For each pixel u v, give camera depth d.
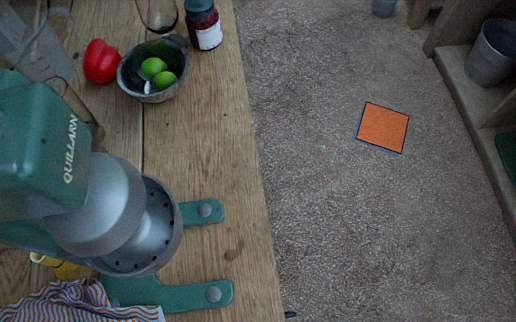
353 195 1.493
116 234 0.226
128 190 0.232
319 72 1.790
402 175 1.527
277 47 1.874
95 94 0.648
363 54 1.841
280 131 1.640
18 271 0.500
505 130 1.503
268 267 0.501
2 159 0.134
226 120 0.612
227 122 0.610
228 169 0.571
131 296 0.464
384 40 1.887
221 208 0.519
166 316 0.472
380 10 1.910
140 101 0.636
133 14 0.745
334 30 1.925
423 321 1.254
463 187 1.491
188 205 0.522
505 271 1.319
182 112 0.622
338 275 1.348
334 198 1.490
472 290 1.294
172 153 0.586
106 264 0.313
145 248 0.309
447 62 1.686
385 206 1.466
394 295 1.304
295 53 1.851
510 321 1.230
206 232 0.526
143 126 0.623
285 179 1.534
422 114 1.666
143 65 0.608
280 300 0.480
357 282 1.333
